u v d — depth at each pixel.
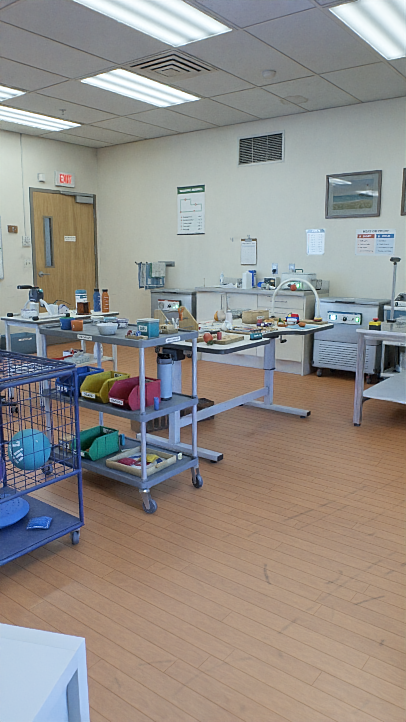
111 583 2.103
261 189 6.431
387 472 3.202
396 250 5.579
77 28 3.746
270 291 5.850
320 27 3.721
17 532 2.245
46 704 0.607
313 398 4.887
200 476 2.972
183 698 1.545
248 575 2.161
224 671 1.650
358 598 2.010
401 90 5.125
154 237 7.561
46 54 4.232
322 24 3.671
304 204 6.126
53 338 7.766
